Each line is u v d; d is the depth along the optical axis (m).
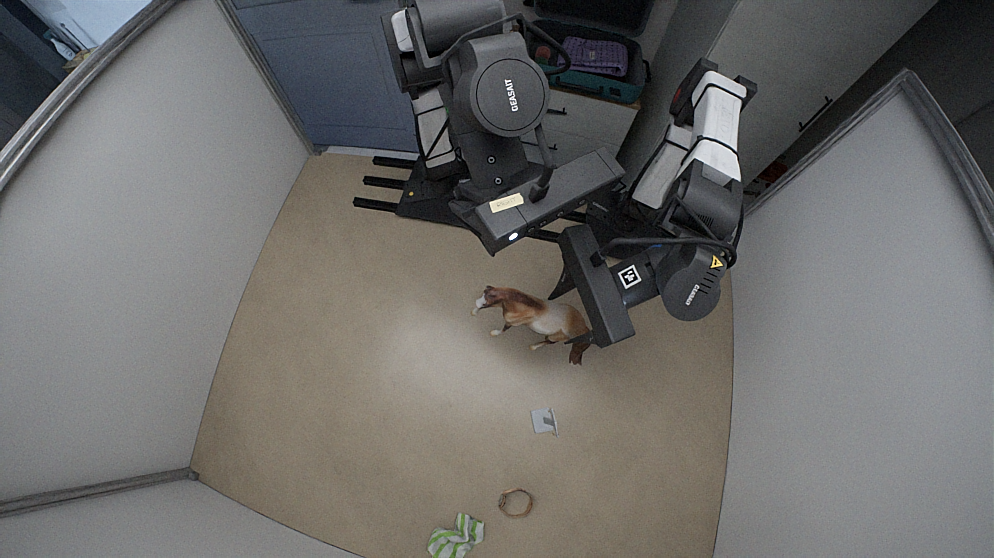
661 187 0.572
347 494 0.583
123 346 0.417
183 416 0.563
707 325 0.716
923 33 0.632
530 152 1.571
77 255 0.323
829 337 0.421
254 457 0.597
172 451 0.529
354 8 1.100
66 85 0.247
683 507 0.570
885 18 0.463
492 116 0.198
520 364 0.688
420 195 0.791
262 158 0.702
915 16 0.424
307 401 0.649
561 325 0.447
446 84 0.243
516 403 0.659
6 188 0.219
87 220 0.330
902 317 0.296
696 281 0.267
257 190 0.714
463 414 0.650
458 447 0.626
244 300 0.729
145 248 0.442
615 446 0.625
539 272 0.761
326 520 0.559
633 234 0.759
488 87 0.188
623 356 0.693
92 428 0.357
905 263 0.301
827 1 0.501
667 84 1.109
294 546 0.487
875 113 0.351
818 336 0.445
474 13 0.211
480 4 0.208
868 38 0.521
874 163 0.357
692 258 0.264
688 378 0.672
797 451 0.425
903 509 0.230
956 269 0.232
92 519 0.298
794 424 0.451
